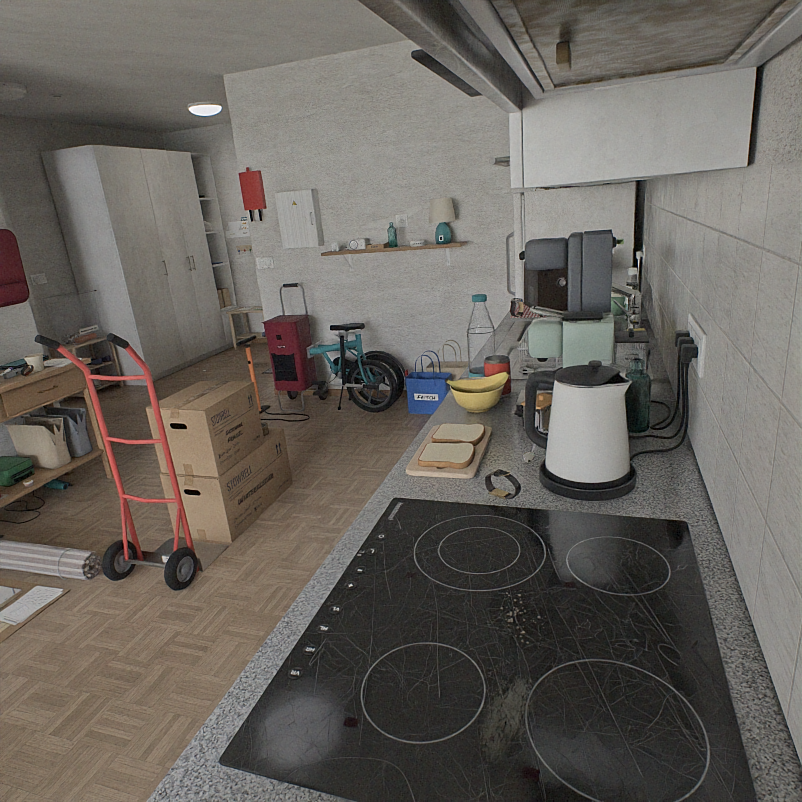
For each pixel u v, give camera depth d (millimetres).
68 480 3572
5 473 3035
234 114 4191
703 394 1096
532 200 2839
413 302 4244
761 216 724
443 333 4252
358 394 4636
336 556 953
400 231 4098
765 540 677
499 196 3812
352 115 3933
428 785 561
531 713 628
